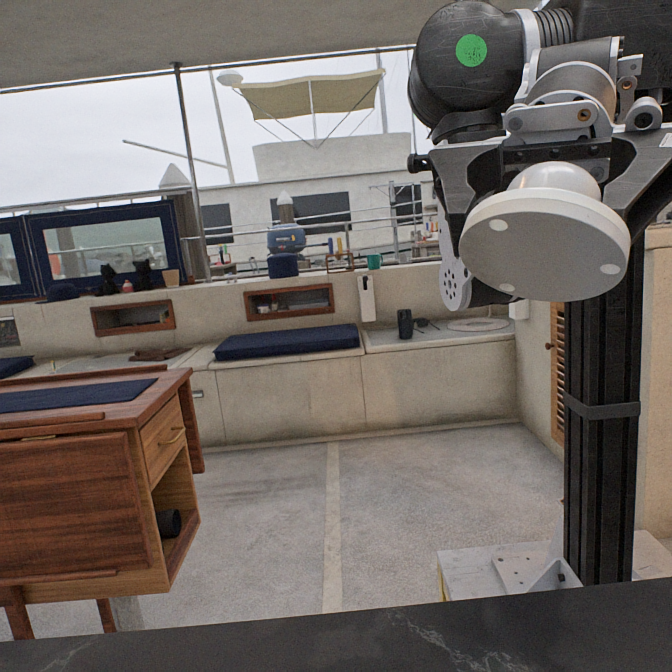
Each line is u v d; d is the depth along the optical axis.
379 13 2.488
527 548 0.793
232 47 2.731
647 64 0.447
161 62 2.836
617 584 0.255
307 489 1.980
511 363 2.428
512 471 1.956
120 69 2.873
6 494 0.836
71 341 2.914
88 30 2.338
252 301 3.035
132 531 0.854
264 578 1.473
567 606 0.244
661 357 1.340
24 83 2.918
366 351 2.405
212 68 2.887
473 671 0.214
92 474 0.830
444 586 0.769
